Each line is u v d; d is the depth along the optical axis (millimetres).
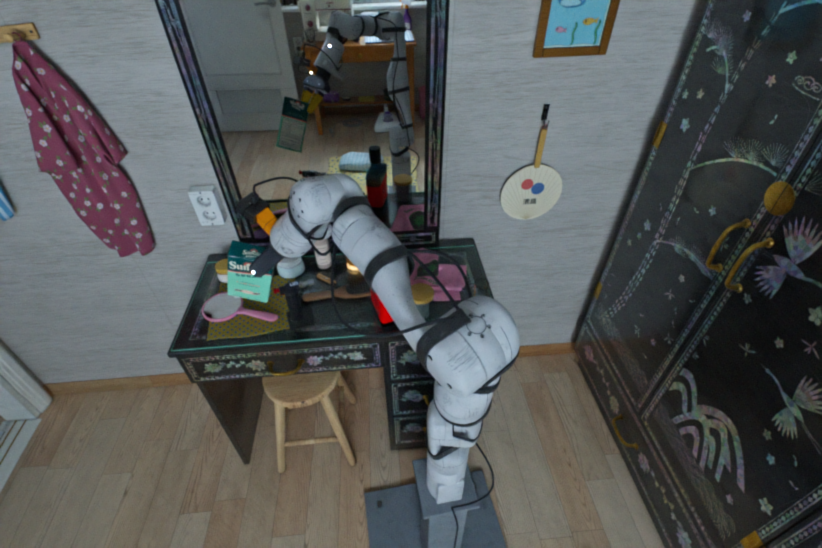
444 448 901
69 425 1775
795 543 883
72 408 1834
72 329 1653
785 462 902
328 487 1570
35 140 1080
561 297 1769
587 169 1376
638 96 1232
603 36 1102
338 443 1694
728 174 1000
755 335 958
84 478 1611
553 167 1361
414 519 1473
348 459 1603
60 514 1516
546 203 1421
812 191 806
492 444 1681
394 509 1498
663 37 1132
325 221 632
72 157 1125
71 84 1086
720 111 1010
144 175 1264
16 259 1420
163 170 1259
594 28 1096
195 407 1826
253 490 1568
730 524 1067
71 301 1560
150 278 1521
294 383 1410
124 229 1334
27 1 959
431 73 1092
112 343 1723
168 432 1744
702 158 1076
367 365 1265
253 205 770
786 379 888
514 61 1140
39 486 1590
